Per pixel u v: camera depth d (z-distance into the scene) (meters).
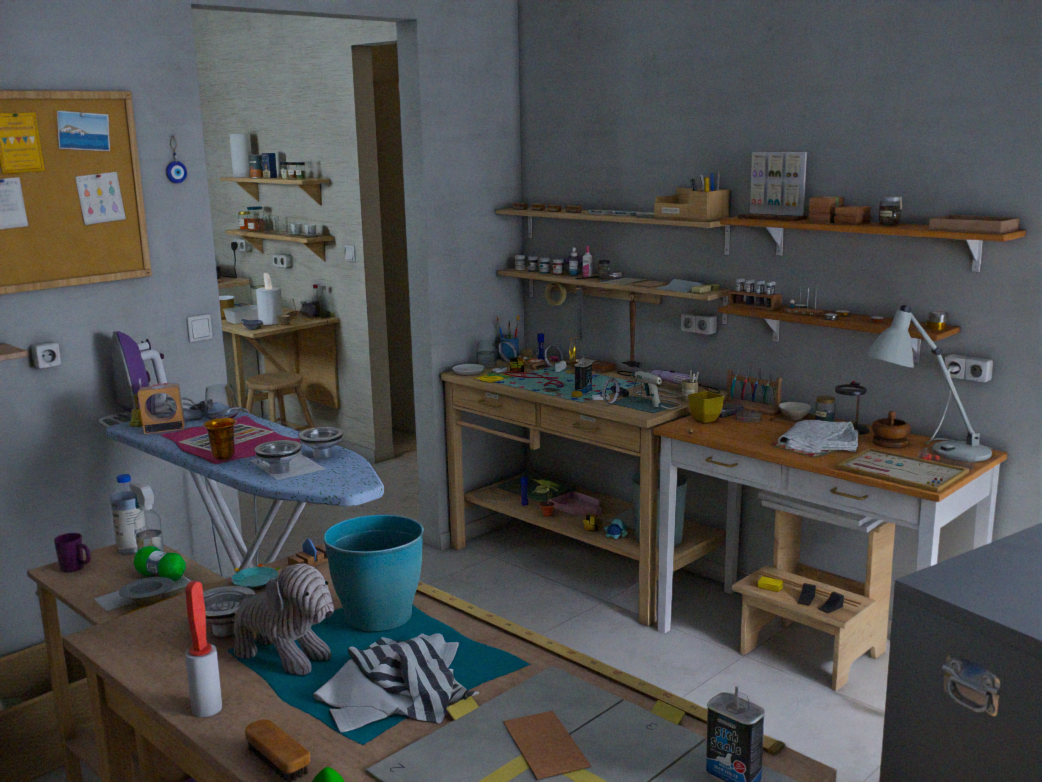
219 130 5.868
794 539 3.521
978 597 1.389
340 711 1.571
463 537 4.300
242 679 1.684
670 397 3.673
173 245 3.232
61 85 2.914
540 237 4.266
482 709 1.576
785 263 3.488
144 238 3.142
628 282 3.837
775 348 3.580
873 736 2.943
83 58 2.945
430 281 4.015
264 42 5.385
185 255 3.267
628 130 3.841
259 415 6.121
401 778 1.414
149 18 3.061
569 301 4.221
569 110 4.023
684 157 3.690
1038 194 2.886
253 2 3.291
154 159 3.143
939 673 1.408
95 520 3.197
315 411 5.737
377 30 4.733
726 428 3.368
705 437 3.277
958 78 2.976
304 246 5.495
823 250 3.380
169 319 3.263
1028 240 2.928
